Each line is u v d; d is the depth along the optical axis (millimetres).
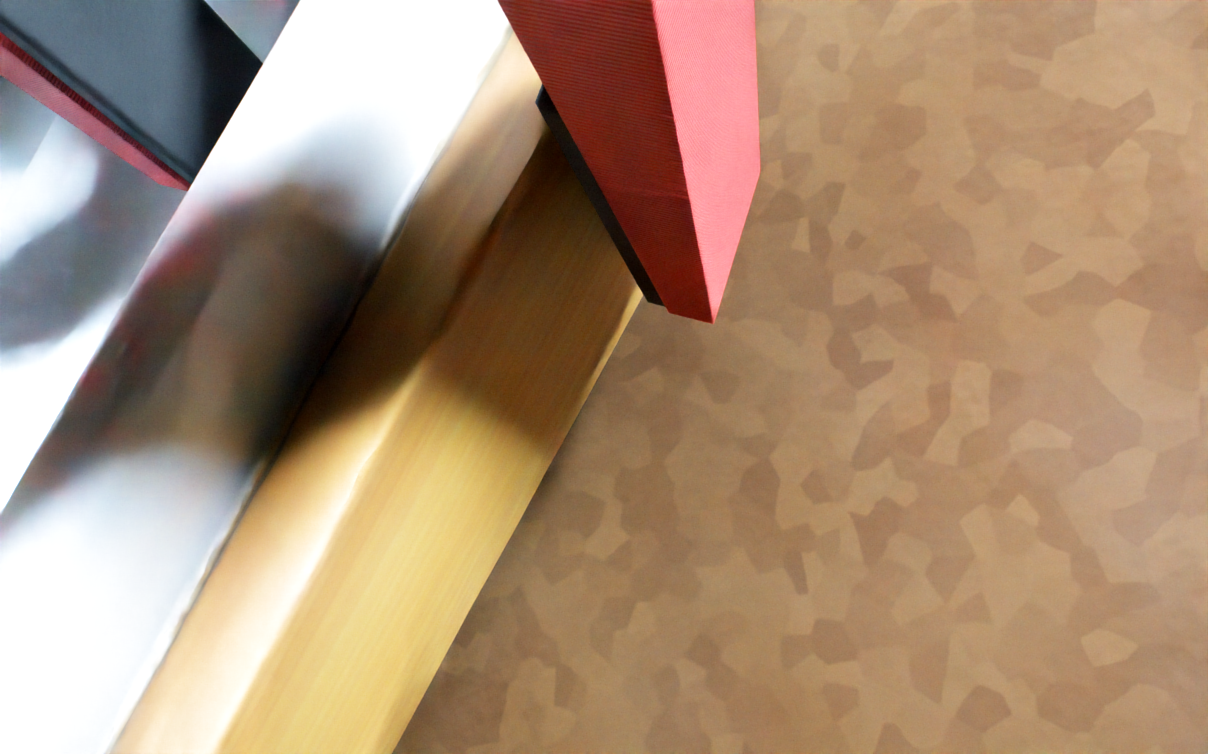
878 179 107
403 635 97
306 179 74
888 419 100
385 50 74
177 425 73
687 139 65
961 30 108
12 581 70
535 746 106
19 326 121
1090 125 100
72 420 71
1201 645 85
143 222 118
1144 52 100
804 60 115
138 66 94
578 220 89
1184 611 86
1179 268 93
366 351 80
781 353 107
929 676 92
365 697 96
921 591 95
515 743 107
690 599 103
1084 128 100
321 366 83
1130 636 87
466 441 90
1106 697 86
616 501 110
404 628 96
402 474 82
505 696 109
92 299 118
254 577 79
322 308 81
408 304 79
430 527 91
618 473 111
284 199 73
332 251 79
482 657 111
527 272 85
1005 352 97
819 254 108
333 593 81
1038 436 94
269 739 83
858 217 107
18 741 73
